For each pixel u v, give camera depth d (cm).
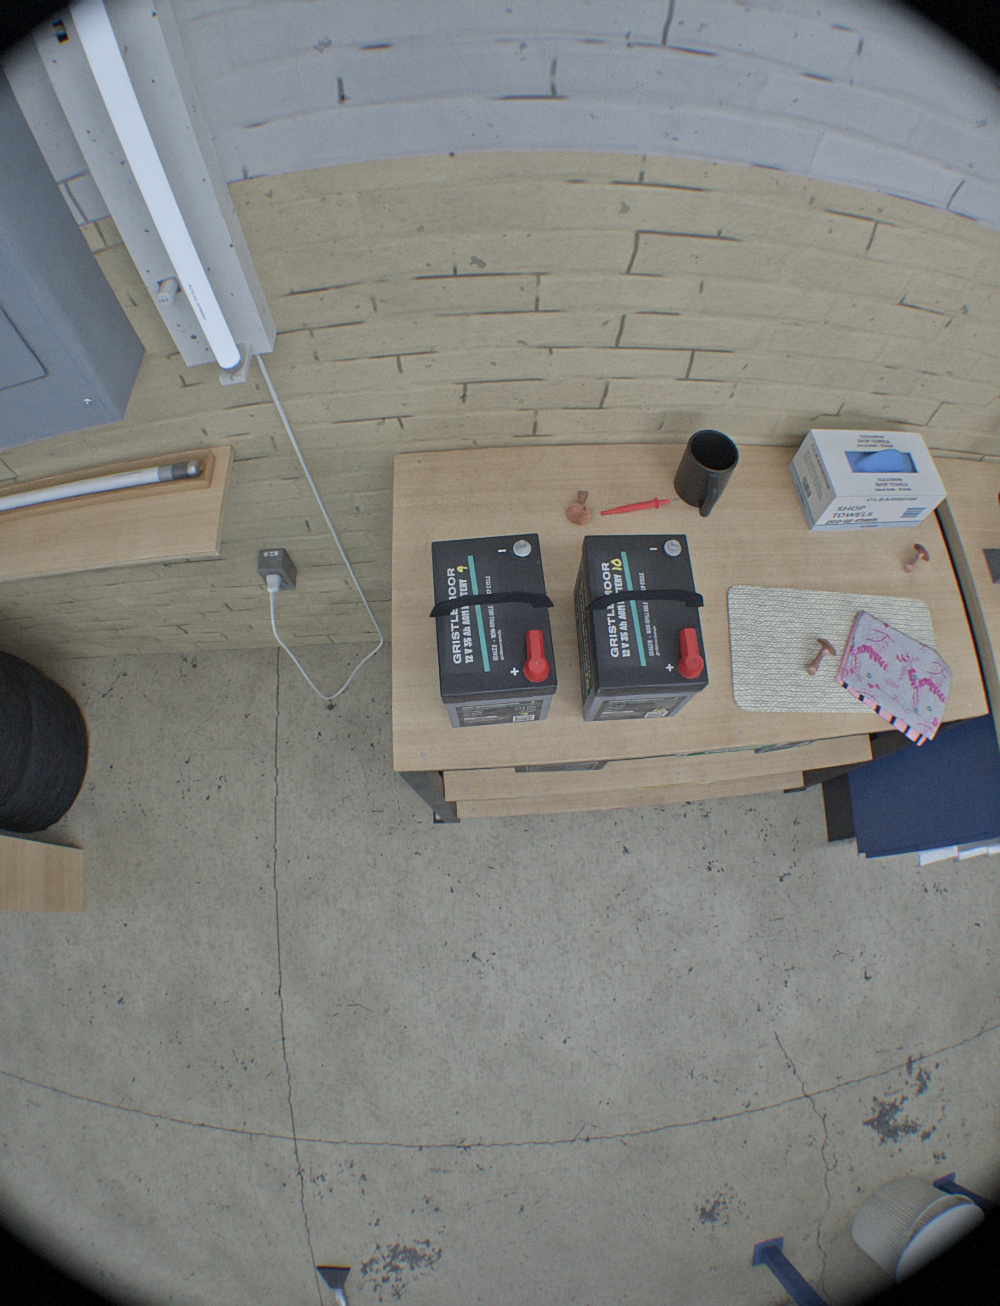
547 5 38.9
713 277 72.1
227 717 179.9
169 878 164.1
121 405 71.8
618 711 85.4
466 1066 147.1
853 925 155.5
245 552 133.8
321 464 107.6
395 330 80.4
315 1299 117.2
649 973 154.6
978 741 99.7
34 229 47.2
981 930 150.9
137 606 154.5
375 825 169.5
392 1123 141.1
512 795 122.7
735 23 38.6
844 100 44.6
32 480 99.7
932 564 98.0
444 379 90.3
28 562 93.6
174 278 62.9
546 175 58.6
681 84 46.5
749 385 91.8
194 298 59.9
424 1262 124.1
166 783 173.4
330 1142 138.6
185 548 93.2
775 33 38.8
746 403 96.0
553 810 156.5
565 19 40.3
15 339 54.8
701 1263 120.4
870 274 68.0
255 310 69.5
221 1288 116.3
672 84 46.7
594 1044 148.4
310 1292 118.2
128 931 158.4
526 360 87.4
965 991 144.6
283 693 182.1
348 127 51.2
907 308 72.6
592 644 78.7
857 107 45.0
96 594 146.0
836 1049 143.1
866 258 65.6
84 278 58.9
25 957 153.6
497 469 104.5
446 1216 130.4
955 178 50.1
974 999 143.3
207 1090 142.8
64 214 51.8
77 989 151.3
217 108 46.0
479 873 164.9
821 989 149.9
